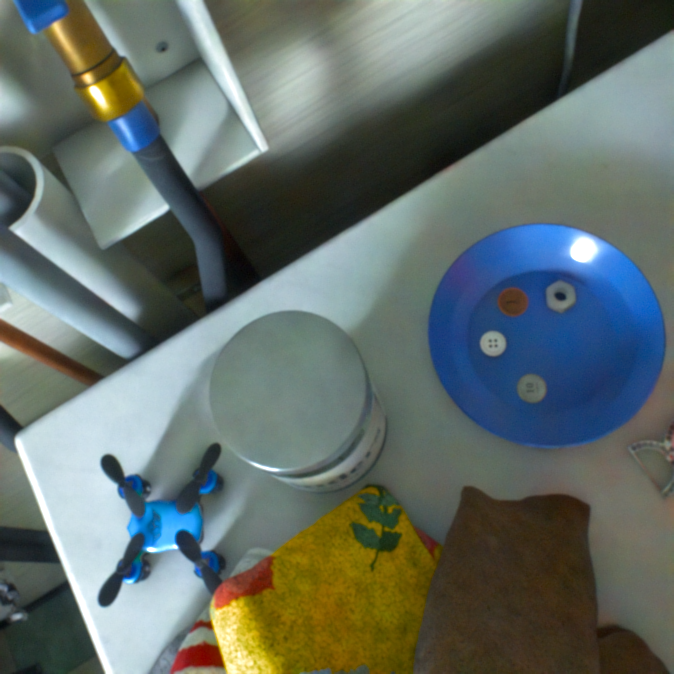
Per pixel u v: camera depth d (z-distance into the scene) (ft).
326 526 1.369
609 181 1.677
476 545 1.311
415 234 1.712
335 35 1.814
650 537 1.428
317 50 1.825
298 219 2.456
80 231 1.546
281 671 1.156
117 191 1.527
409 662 1.274
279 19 1.673
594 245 1.555
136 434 1.666
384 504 1.418
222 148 1.519
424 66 2.115
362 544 1.366
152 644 1.515
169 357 1.713
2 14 1.283
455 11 1.981
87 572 1.584
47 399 2.567
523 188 1.706
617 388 1.491
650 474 1.465
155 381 1.700
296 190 2.304
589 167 1.696
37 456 1.688
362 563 1.349
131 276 1.789
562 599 1.280
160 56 1.549
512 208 1.694
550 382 1.542
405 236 1.715
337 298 1.693
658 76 1.742
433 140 2.492
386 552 1.377
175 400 1.677
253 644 1.175
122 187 1.528
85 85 1.221
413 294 1.666
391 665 1.256
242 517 1.568
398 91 2.151
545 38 2.328
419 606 1.342
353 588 1.317
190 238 2.215
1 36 1.317
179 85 1.589
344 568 1.328
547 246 1.595
